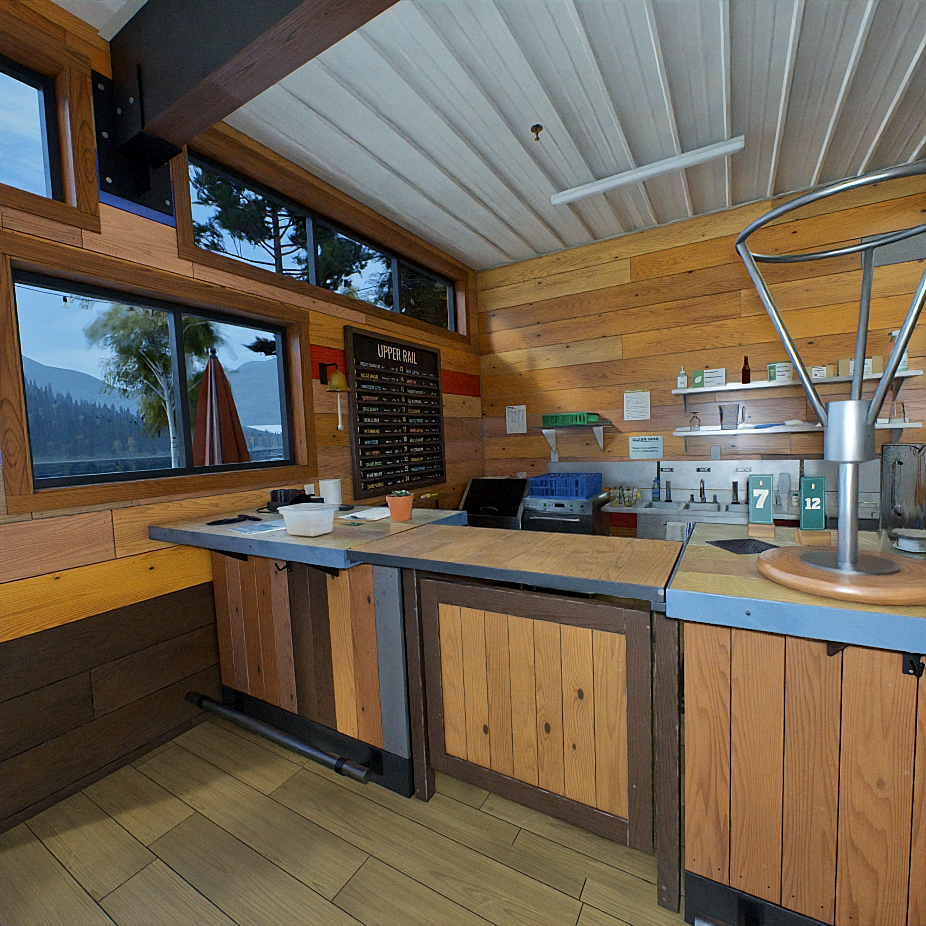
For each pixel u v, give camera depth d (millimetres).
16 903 1397
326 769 1944
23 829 1680
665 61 2129
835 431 948
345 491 3172
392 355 3592
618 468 4205
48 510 1786
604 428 4245
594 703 1392
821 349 3388
